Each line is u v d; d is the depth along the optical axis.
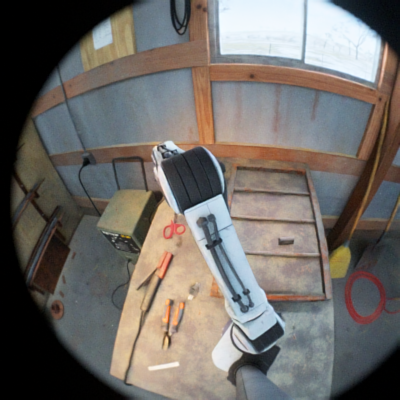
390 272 1.395
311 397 0.346
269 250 0.747
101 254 1.620
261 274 0.681
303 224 0.823
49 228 1.237
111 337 1.093
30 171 1.063
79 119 1.048
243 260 0.236
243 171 1.062
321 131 1.013
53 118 1.013
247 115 1.012
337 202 1.416
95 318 1.179
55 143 1.211
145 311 0.555
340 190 1.321
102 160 1.291
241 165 1.057
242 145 1.120
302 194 0.921
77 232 1.780
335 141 1.042
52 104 0.878
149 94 0.943
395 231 1.551
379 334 1.018
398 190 1.213
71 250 1.615
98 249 1.655
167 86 0.908
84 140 1.195
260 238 0.784
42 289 1.127
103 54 0.685
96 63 0.721
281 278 0.667
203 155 0.205
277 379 0.415
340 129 0.976
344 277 1.446
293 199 0.921
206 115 0.995
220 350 0.362
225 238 0.225
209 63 0.786
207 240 0.209
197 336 0.529
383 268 1.439
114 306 1.288
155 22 0.612
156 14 0.575
